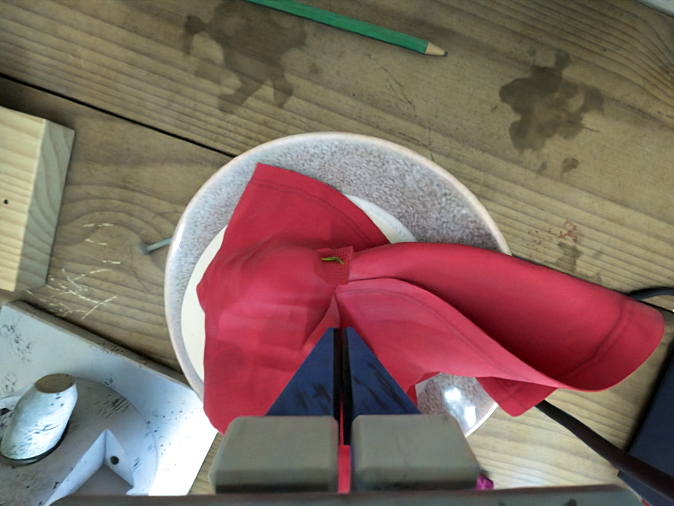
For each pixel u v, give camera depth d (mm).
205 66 177
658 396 195
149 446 183
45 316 183
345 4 175
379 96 181
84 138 180
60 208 183
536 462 207
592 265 193
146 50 175
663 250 193
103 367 182
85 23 173
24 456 133
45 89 178
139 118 179
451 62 179
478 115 183
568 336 91
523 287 93
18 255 166
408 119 182
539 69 181
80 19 173
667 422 185
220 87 178
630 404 204
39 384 135
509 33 178
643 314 76
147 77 177
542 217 190
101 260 187
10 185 162
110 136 180
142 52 176
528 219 190
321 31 176
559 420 105
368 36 174
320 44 177
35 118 159
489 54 179
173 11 174
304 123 181
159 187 183
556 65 181
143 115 179
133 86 177
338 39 177
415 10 176
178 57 176
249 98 179
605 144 186
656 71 182
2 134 160
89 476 155
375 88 180
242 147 182
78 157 181
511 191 188
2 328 179
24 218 164
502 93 182
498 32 178
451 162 185
